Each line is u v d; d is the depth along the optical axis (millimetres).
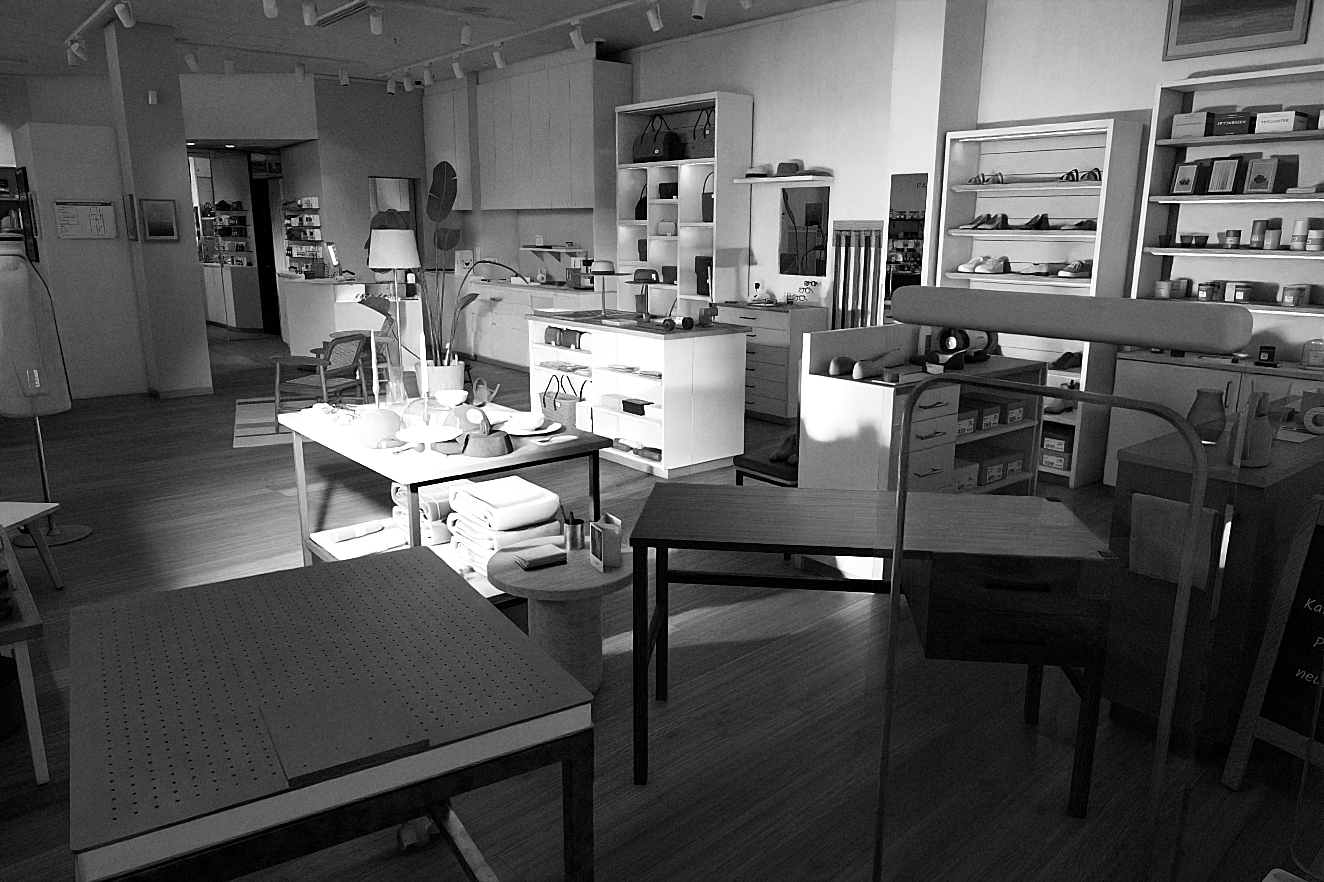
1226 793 2635
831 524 2599
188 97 10573
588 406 6591
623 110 8416
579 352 6338
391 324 8215
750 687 3226
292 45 8800
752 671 3341
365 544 3840
